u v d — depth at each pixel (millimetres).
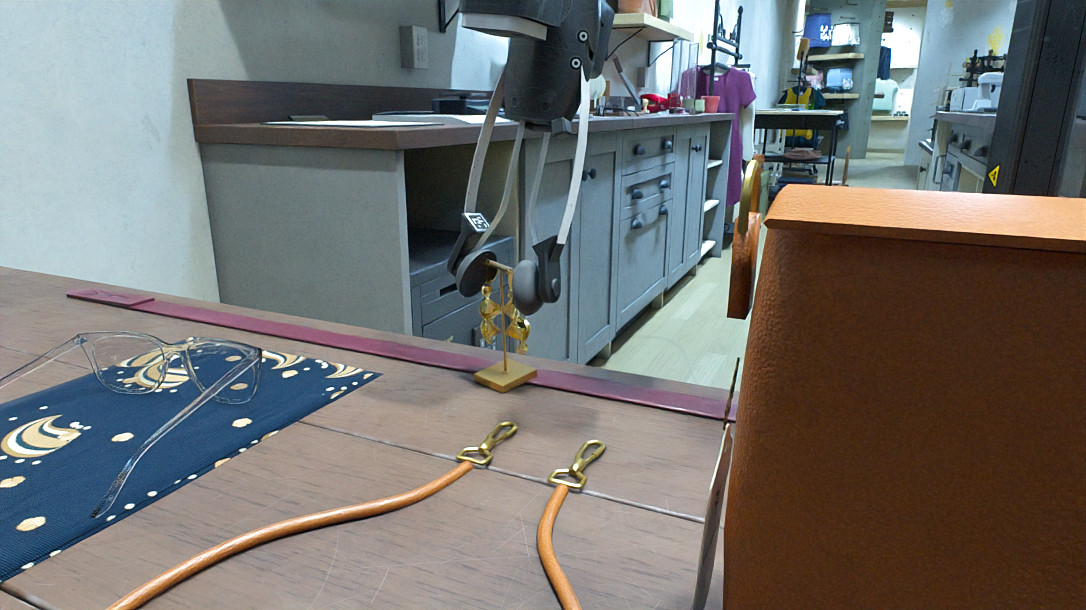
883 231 175
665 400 485
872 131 14445
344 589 298
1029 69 461
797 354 199
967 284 175
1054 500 175
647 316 3178
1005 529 181
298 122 1434
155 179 1341
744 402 218
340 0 1736
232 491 373
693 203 3597
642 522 347
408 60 1974
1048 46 454
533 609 287
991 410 178
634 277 2771
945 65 11033
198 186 1430
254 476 388
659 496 371
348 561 316
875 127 14403
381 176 1244
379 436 435
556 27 425
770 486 213
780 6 9103
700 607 266
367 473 392
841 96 12344
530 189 1777
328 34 1713
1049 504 175
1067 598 177
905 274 181
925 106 11289
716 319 3140
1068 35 450
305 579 304
